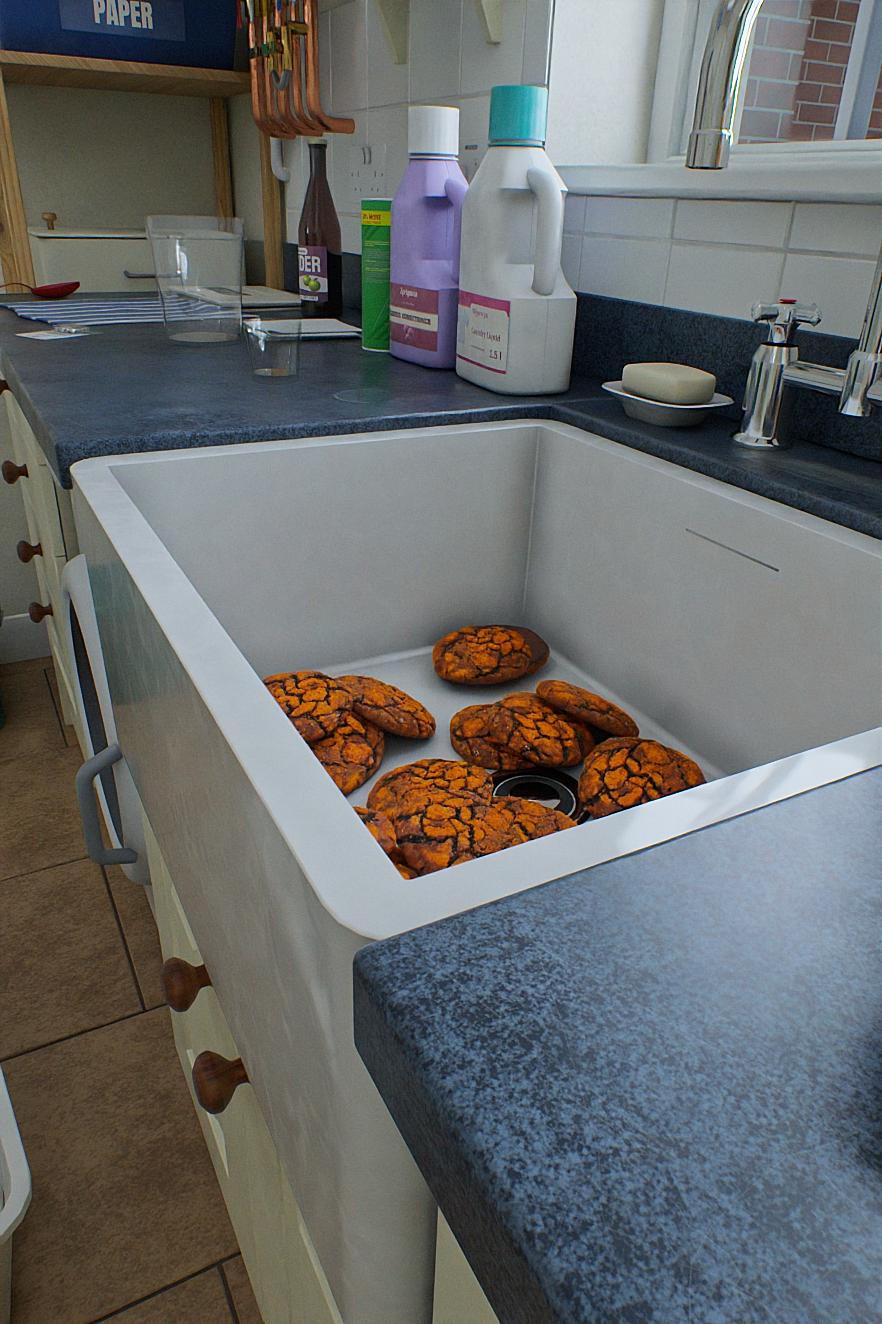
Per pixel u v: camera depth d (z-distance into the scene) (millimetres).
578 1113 205
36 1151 1148
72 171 1947
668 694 789
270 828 327
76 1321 978
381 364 1095
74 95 1894
